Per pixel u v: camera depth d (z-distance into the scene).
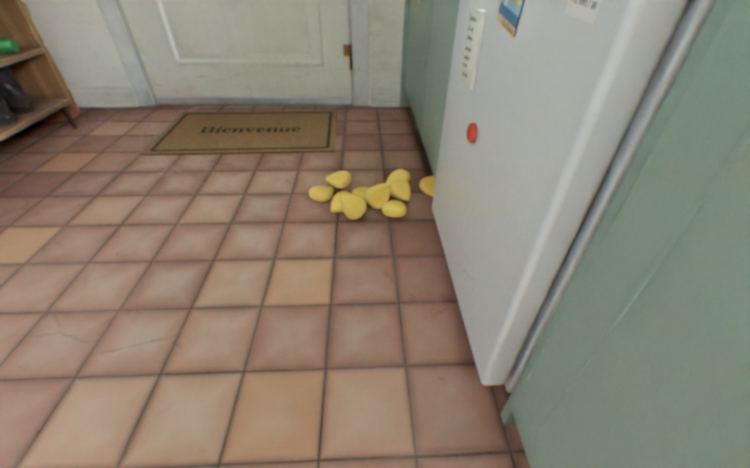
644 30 0.270
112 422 0.612
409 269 0.916
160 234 1.011
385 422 0.619
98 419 0.616
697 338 0.233
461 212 0.724
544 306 0.499
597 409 0.335
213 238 1.001
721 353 0.218
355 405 0.642
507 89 0.486
